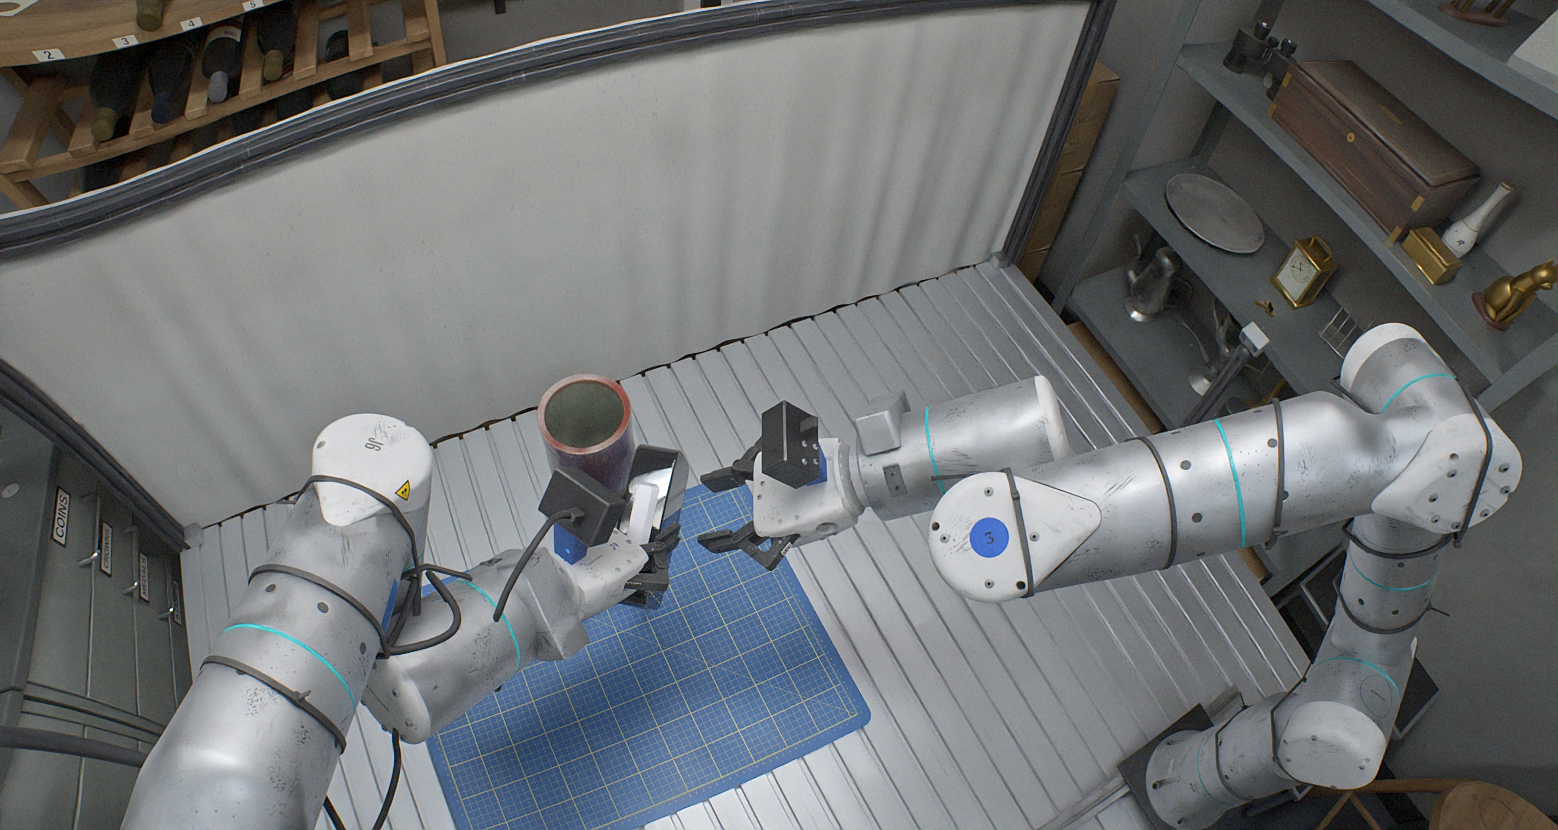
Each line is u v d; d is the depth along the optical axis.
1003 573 0.576
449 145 0.889
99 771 0.824
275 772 0.340
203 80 1.046
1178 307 1.897
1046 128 1.401
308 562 0.459
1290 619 1.946
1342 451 0.497
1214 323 1.977
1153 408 1.846
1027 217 1.542
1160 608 1.223
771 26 0.936
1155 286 1.884
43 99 0.997
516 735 1.019
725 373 1.423
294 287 0.914
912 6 1.004
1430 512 0.481
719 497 1.276
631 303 1.262
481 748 1.000
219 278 0.831
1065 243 2.443
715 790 1.007
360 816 0.922
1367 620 0.658
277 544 0.475
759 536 0.832
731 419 1.368
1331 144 1.210
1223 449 0.541
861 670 1.133
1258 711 0.827
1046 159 1.428
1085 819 0.985
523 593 0.651
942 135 1.295
